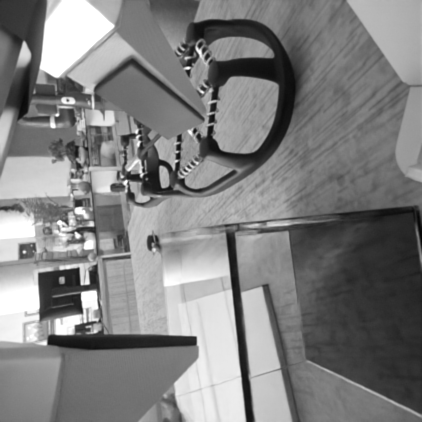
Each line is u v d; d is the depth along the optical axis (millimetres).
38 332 9681
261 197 205
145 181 264
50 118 2875
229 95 236
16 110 51
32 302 5358
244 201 227
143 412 56
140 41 74
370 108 125
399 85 113
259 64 150
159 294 517
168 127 95
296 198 172
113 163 4637
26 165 11366
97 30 66
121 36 68
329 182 148
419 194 110
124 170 311
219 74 148
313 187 159
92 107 2899
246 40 208
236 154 164
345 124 137
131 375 55
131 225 753
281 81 152
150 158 361
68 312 2763
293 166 172
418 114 103
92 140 9564
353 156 134
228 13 228
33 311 9832
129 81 78
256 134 205
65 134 14855
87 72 78
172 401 453
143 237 615
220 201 265
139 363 57
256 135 205
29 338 9548
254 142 208
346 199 140
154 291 554
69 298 2770
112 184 3442
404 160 109
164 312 493
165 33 1810
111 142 4147
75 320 10149
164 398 511
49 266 5498
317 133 153
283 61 153
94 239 2957
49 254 5582
